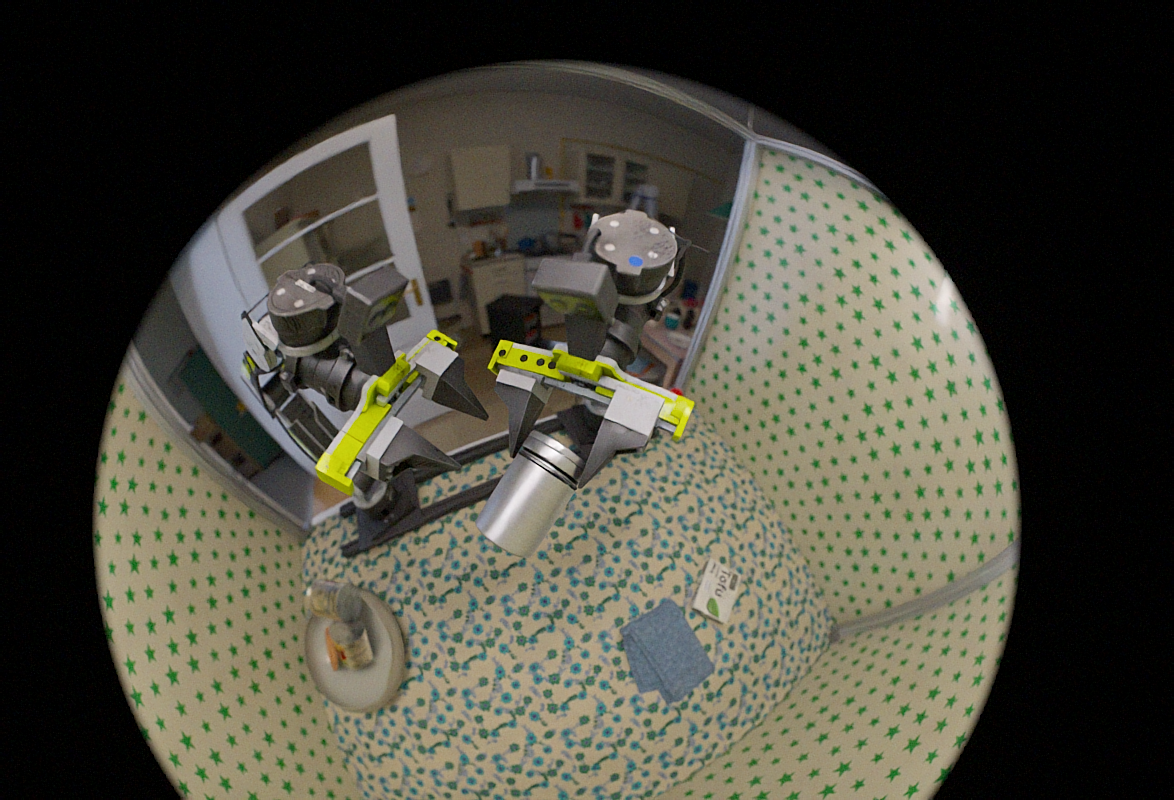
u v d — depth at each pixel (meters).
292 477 1.791
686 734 0.437
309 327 0.105
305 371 0.144
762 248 0.299
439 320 2.374
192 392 0.666
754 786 0.252
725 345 0.587
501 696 0.479
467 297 2.273
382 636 0.512
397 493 0.613
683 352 1.197
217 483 0.297
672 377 1.335
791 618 0.530
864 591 0.403
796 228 0.185
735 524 0.641
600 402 0.219
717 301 0.513
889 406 0.236
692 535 0.628
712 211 0.676
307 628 0.442
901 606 0.279
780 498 0.633
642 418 0.192
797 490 0.566
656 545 0.617
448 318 2.390
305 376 0.148
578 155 0.956
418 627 0.532
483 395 2.096
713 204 1.661
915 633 0.197
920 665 0.134
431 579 0.578
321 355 0.143
